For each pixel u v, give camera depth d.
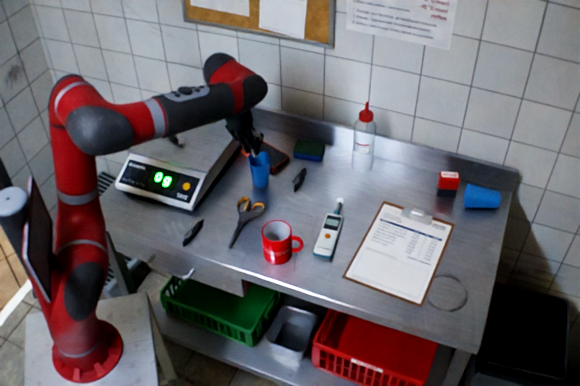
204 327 2.134
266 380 2.245
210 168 1.708
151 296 2.548
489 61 1.516
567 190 1.681
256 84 1.344
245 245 1.603
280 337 2.113
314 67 1.767
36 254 1.165
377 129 1.830
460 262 1.543
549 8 1.348
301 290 1.490
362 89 1.750
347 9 1.586
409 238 1.604
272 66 1.829
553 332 1.977
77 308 1.308
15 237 1.157
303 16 1.648
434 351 1.867
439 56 1.570
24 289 2.571
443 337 1.383
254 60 1.841
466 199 1.713
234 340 2.095
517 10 1.388
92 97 1.143
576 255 1.830
